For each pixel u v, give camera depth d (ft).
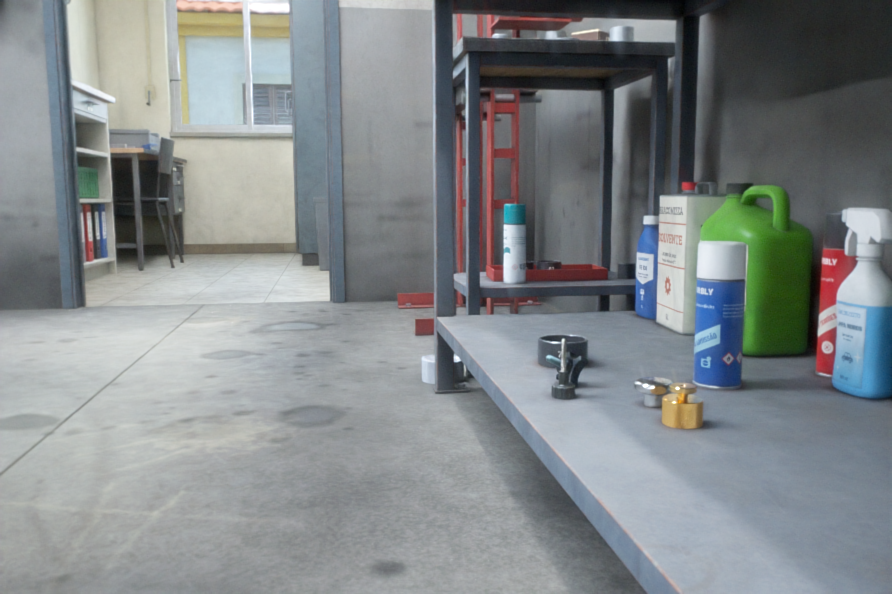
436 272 5.568
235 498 3.705
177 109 19.980
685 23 5.607
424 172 10.619
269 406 5.344
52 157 9.881
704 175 5.930
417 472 4.045
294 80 16.027
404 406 5.328
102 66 19.299
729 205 4.431
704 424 2.924
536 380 3.640
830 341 3.646
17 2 9.619
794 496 2.218
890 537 1.949
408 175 10.592
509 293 6.121
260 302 10.711
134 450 4.420
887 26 3.955
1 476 4.015
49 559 3.085
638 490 2.269
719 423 2.936
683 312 4.807
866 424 2.914
